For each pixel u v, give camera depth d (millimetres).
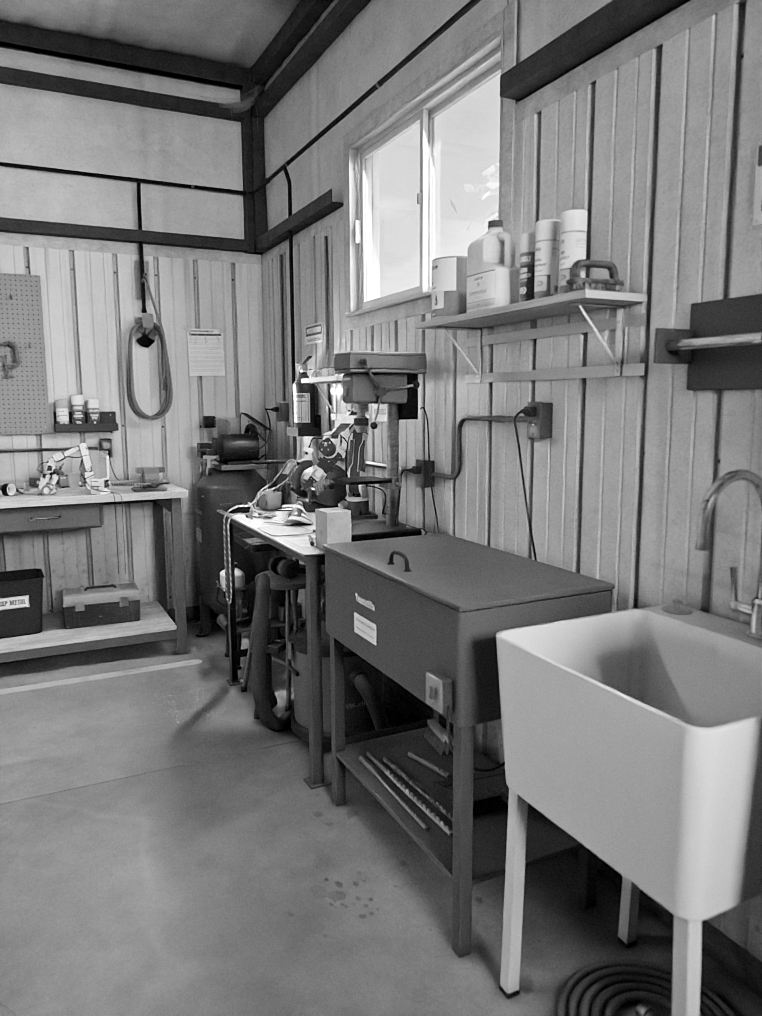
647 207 1863
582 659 1732
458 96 2700
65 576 4355
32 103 3998
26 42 3897
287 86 3981
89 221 4193
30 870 2197
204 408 4587
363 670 2882
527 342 2322
